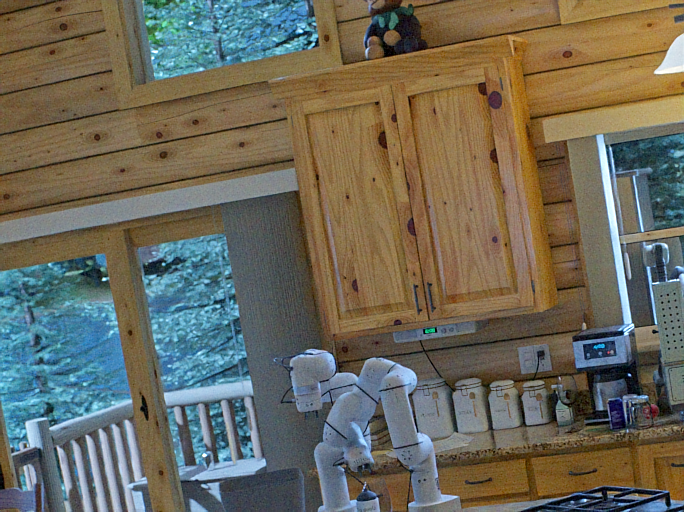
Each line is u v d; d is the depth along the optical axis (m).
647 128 6.322
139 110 6.828
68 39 6.873
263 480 4.304
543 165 6.453
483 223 6.208
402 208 6.273
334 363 4.594
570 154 6.286
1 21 6.910
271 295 6.671
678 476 5.907
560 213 6.462
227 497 4.077
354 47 6.545
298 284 6.628
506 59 6.139
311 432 6.723
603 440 5.913
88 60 6.835
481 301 6.261
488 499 6.118
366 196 6.302
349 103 6.253
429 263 6.285
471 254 6.241
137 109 6.833
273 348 6.714
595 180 6.280
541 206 6.420
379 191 6.286
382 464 6.136
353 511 4.785
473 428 6.493
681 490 5.913
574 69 6.360
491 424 6.561
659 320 5.821
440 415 6.501
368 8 6.235
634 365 6.252
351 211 6.327
